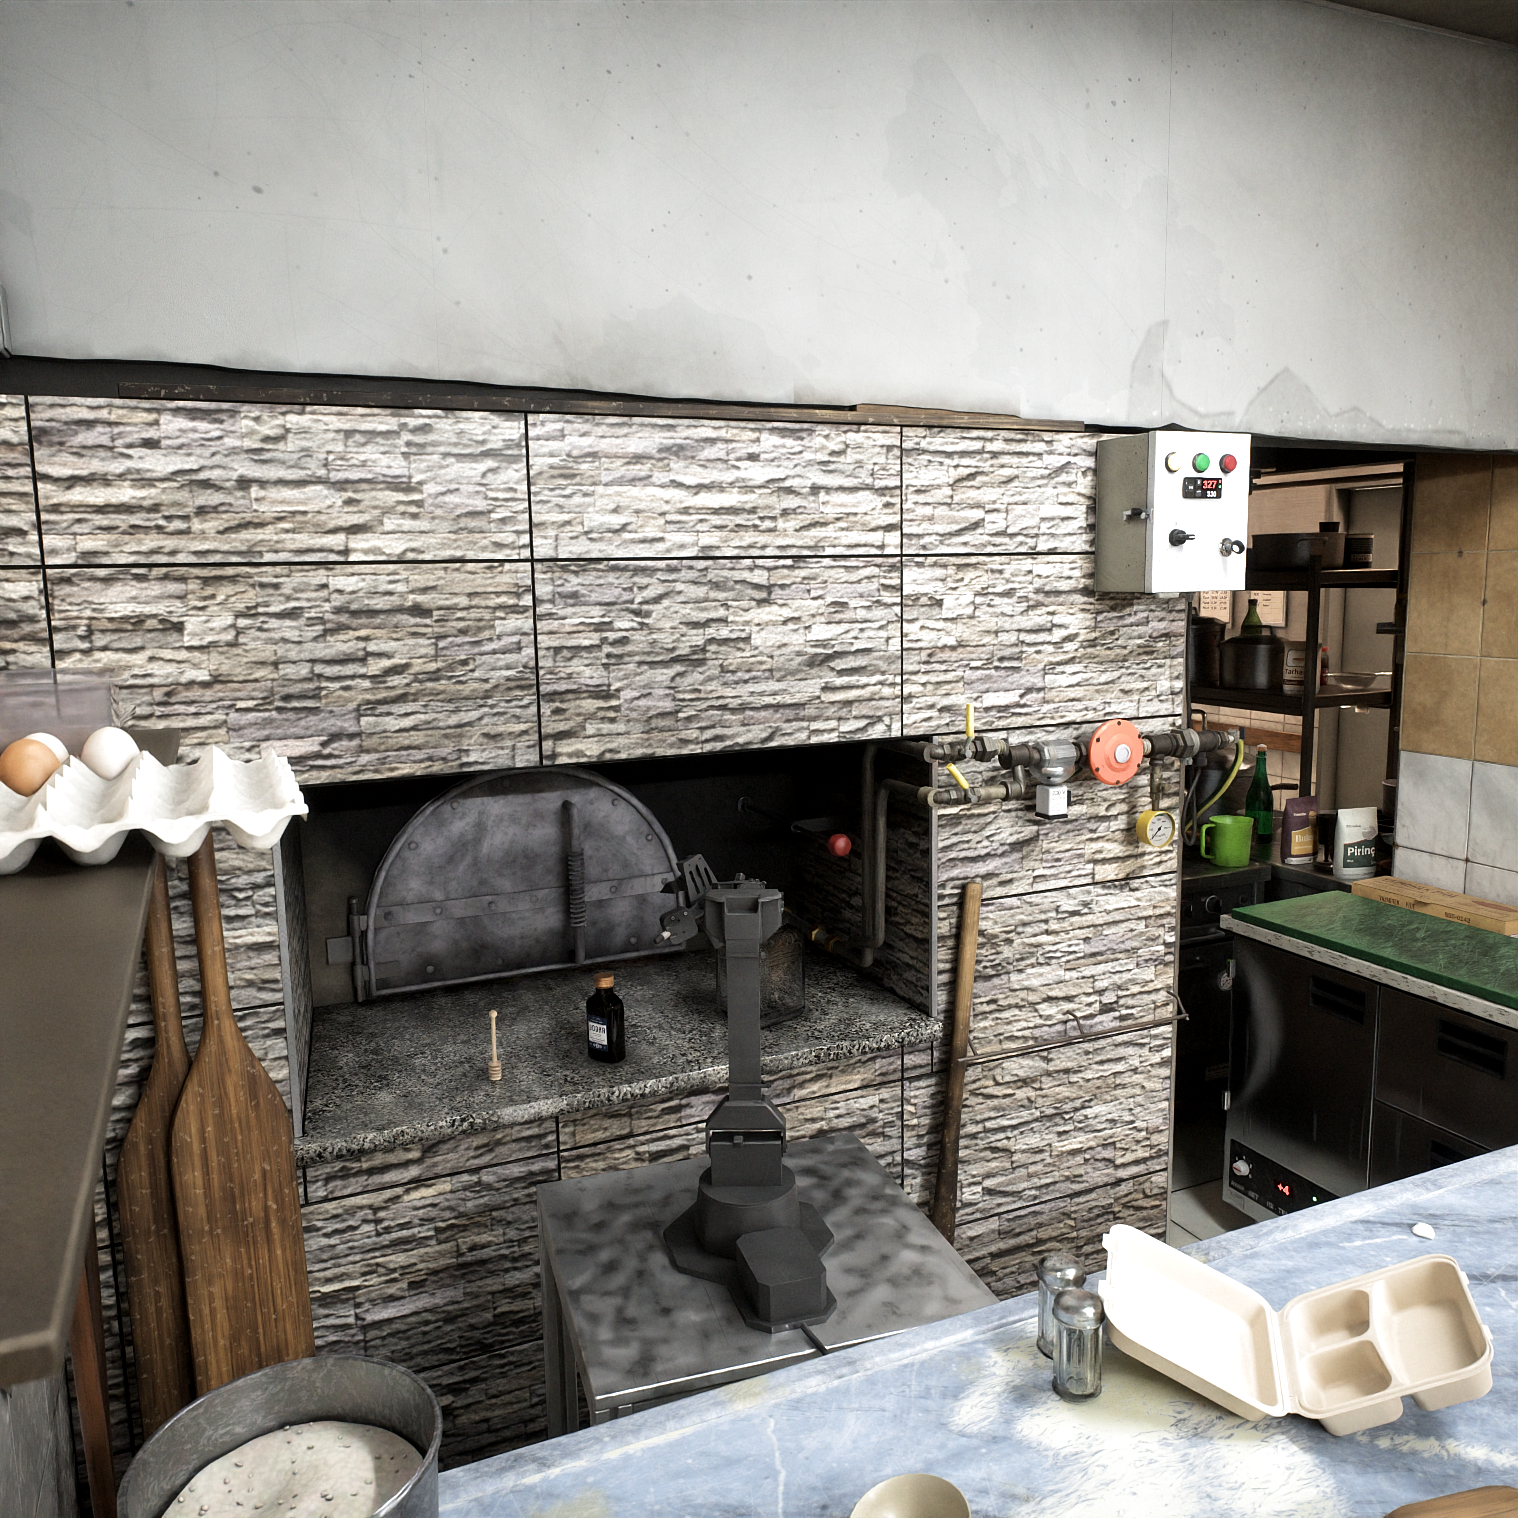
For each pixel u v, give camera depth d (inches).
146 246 63.64
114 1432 66.18
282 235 66.15
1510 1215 61.17
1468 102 100.27
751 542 74.77
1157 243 89.49
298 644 65.00
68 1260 12.81
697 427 72.46
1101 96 86.00
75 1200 14.02
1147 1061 93.29
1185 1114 154.60
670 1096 77.24
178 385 61.06
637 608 72.35
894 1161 84.87
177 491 61.77
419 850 89.99
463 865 91.31
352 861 88.55
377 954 89.78
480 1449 75.00
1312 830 146.24
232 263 65.35
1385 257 98.70
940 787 82.59
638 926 97.64
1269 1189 121.46
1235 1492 43.28
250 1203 64.05
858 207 79.58
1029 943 87.27
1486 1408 47.33
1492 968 102.29
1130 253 88.64
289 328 66.86
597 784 95.01
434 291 69.66
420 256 69.12
